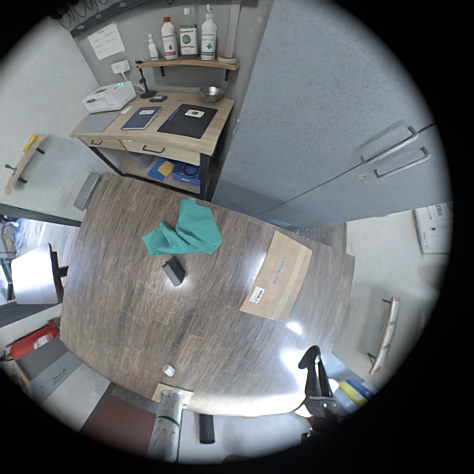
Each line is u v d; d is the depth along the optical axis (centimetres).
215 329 37.4
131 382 25.5
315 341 31.0
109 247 46.0
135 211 50.5
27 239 111.6
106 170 108.9
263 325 37.1
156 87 55.8
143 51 31.5
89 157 81.4
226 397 23.8
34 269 39.9
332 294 38.2
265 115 24.7
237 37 21.4
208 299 41.3
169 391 24.3
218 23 17.4
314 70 9.3
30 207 41.4
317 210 54.3
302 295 39.8
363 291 61.9
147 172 112.9
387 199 18.7
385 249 52.8
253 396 22.9
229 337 36.1
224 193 87.4
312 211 58.0
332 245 116.0
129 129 46.2
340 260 43.1
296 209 65.3
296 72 11.4
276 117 23.7
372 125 9.6
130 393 50.9
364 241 82.5
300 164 34.4
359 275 75.0
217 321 38.5
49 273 40.8
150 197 52.2
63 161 58.3
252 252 46.2
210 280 43.5
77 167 73.0
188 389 26.1
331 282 40.2
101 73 42.0
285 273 43.1
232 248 46.8
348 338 48.8
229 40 23.4
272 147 34.3
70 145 58.7
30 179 37.7
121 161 126.5
